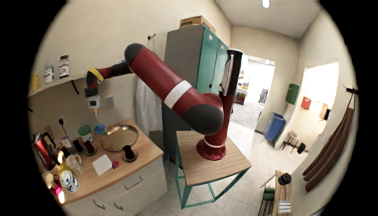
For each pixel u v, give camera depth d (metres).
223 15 1.492
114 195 0.293
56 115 0.209
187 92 0.279
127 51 0.278
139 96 0.796
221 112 0.315
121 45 0.532
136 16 0.486
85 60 0.343
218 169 0.460
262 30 1.600
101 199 0.213
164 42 0.841
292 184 0.514
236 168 0.464
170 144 1.251
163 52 0.887
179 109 0.285
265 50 1.773
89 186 0.177
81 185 0.148
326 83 0.774
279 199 0.425
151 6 0.518
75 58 0.265
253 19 1.343
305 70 0.981
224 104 0.450
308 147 1.361
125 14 0.405
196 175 0.417
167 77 0.272
